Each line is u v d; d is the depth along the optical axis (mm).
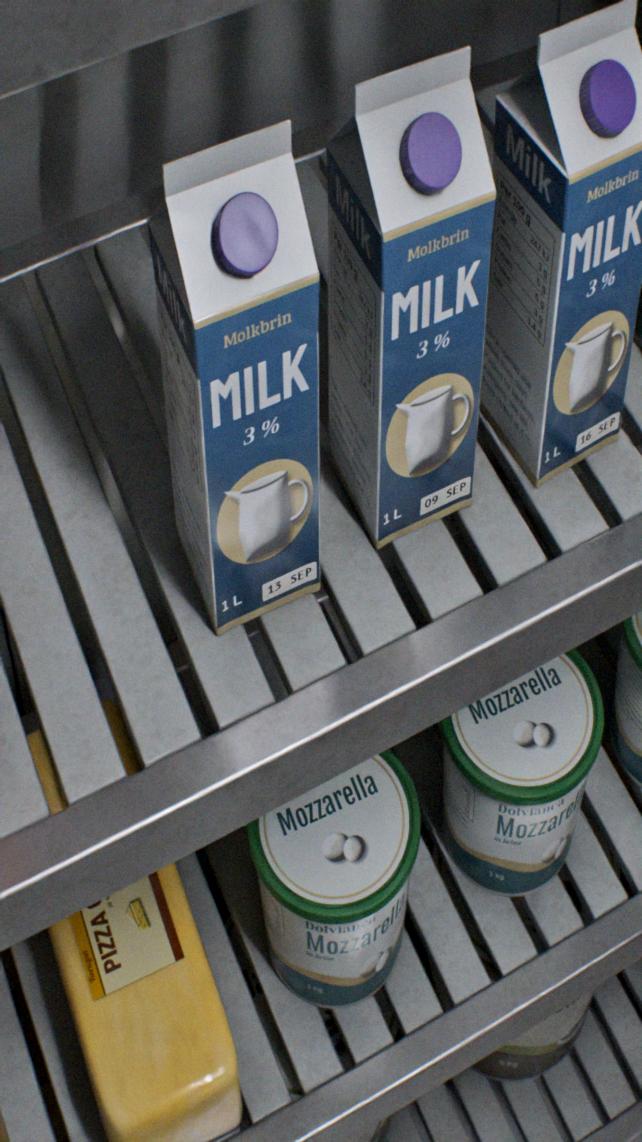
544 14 1183
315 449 784
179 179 689
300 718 805
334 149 767
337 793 1105
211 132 1092
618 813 1247
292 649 830
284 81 1098
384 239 733
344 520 882
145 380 1197
